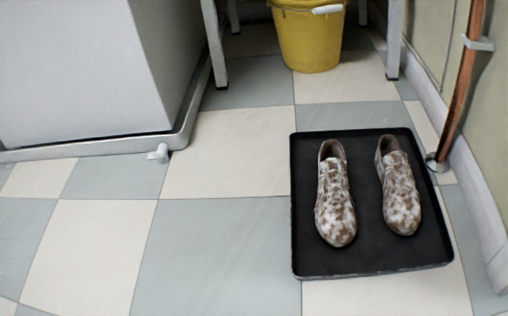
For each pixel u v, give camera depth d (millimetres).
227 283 539
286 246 577
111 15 585
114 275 571
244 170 724
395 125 760
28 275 578
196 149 795
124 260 594
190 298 525
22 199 757
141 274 568
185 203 680
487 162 494
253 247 585
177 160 777
